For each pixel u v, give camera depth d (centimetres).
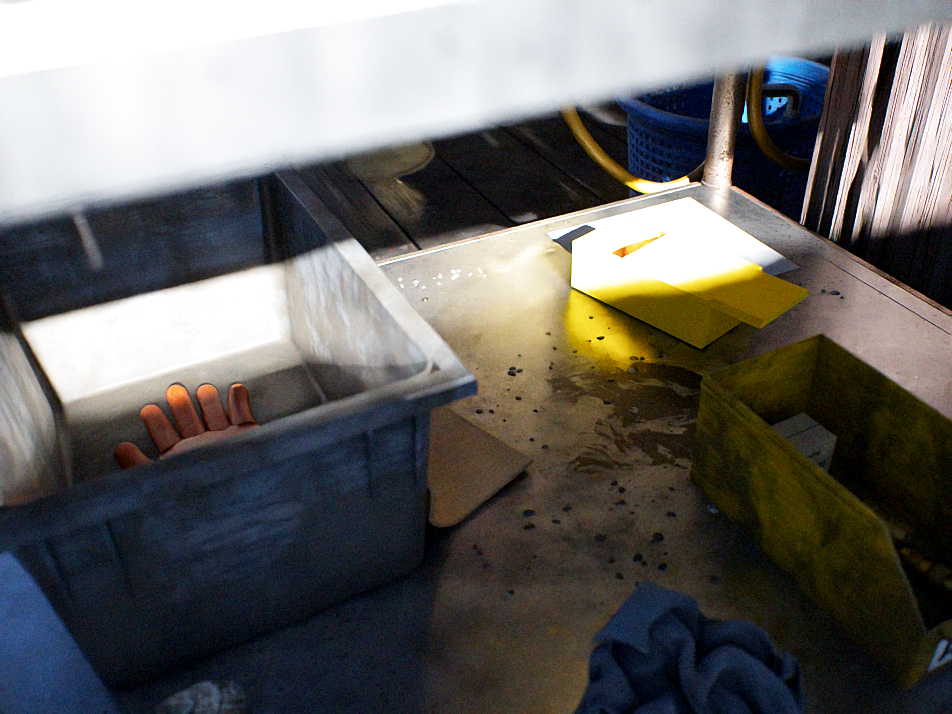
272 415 99.2
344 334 88.5
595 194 221.5
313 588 75.2
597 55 22.8
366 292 79.0
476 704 69.7
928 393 98.9
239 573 70.0
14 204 18.8
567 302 117.2
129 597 66.1
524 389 102.3
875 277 119.4
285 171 99.3
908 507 82.2
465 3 20.7
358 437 67.5
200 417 99.4
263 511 67.4
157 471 59.4
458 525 85.3
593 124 260.3
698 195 141.8
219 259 103.5
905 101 117.6
